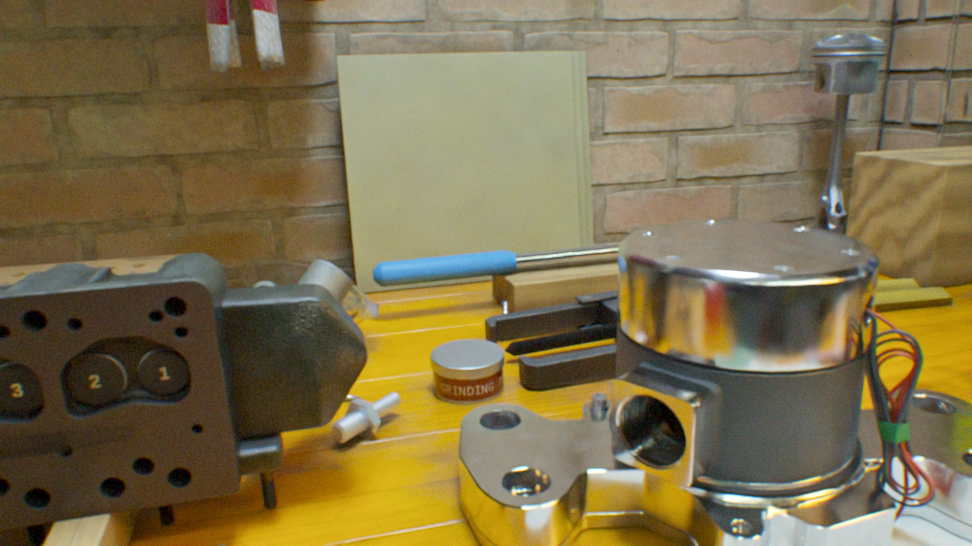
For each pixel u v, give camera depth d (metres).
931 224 0.790
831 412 0.357
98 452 0.355
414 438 0.506
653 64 0.947
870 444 0.406
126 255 0.838
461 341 0.601
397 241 0.852
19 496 0.351
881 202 0.857
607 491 0.392
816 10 0.990
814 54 0.922
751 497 0.359
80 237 0.821
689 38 0.951
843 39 0.901
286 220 0.877
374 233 0.844
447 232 0.867
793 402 0.348
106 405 0.357
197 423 0.365
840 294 0.338
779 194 1.055
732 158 1.017
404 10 0.847
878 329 0.688
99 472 0.358
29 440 0.345
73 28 0.763
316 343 0.401
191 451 0.368
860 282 0.343
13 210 0.793
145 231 0.836
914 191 0.808
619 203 0.989
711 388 0.350
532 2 0.885
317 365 0.405
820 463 0.363
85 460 0.355
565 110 0.887
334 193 0.883
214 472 0.374
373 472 0.464
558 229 0.903
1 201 0.788
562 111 0.886
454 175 0.861
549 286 0.749
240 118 0.831
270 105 0.837
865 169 0.877
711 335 0.349
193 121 0.818
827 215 0.965
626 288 0.393
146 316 0.344
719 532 0.339
